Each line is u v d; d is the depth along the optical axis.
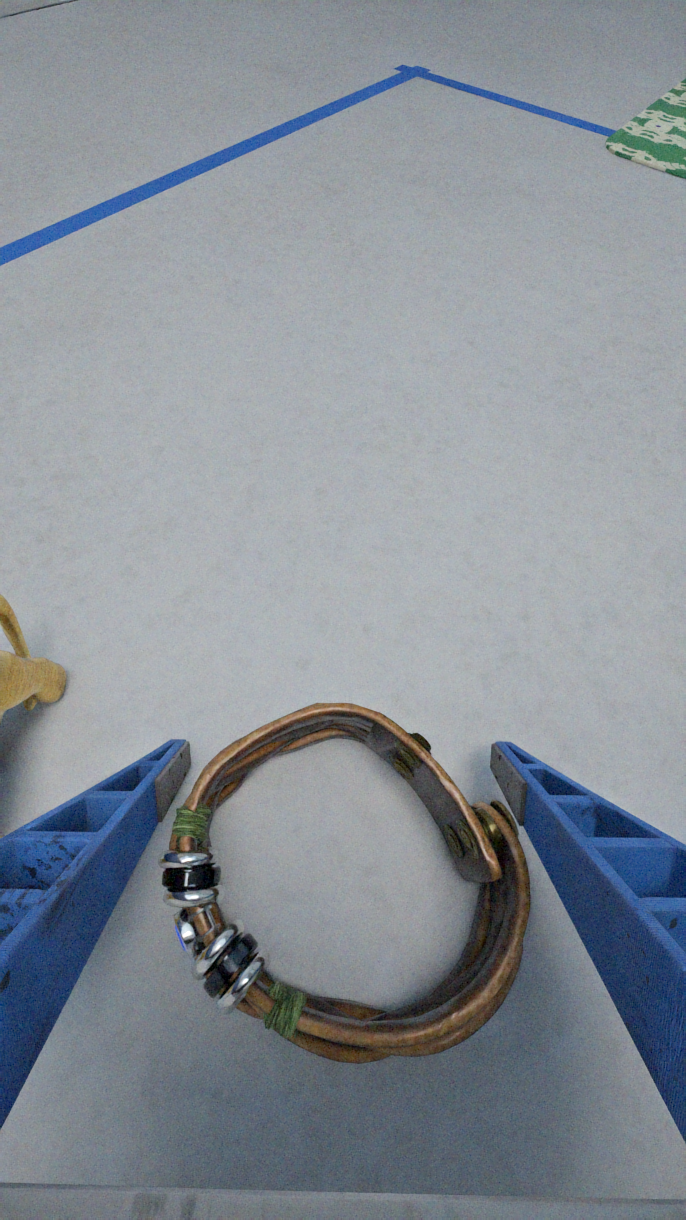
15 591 0.157
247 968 0.093
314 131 0.334
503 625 0.158
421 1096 0.104
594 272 0.262
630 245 0.277
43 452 0.186
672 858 0.081
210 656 0.149
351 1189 0.097
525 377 0.218
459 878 0.123
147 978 0.111
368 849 0.126
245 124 0.335
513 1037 0.109
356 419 0.201
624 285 0.257
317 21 0.451
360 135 0.334
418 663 0.151
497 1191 0.097
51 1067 0.103
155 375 0.209
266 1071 0.105
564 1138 0.101
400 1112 0.102
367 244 0.266
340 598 0.160
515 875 0.101
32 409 0.196
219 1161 0.098
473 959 0.110
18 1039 0.061
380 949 0.116
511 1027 0.110
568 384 0.217
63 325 0.223
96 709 0.140
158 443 0.190
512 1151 0.100
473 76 0.398
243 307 0.234
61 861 0.084
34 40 0.399
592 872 0.077
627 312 0.245
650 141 0.343
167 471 0.184
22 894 0.070
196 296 0.237
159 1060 0.105
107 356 0.214
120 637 0.151
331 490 0.182
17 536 0.167
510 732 0.142
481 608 0.161
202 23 0.435
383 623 0.157
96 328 0.223
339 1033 0.090
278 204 0.284
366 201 0.289
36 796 0.129
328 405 0.204
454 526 0.176
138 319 0.227
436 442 0.196
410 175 0.308
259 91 0.364
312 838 0.126
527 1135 0.101
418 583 0.164
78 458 0.185
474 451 0.195
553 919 0.120
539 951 0.117
